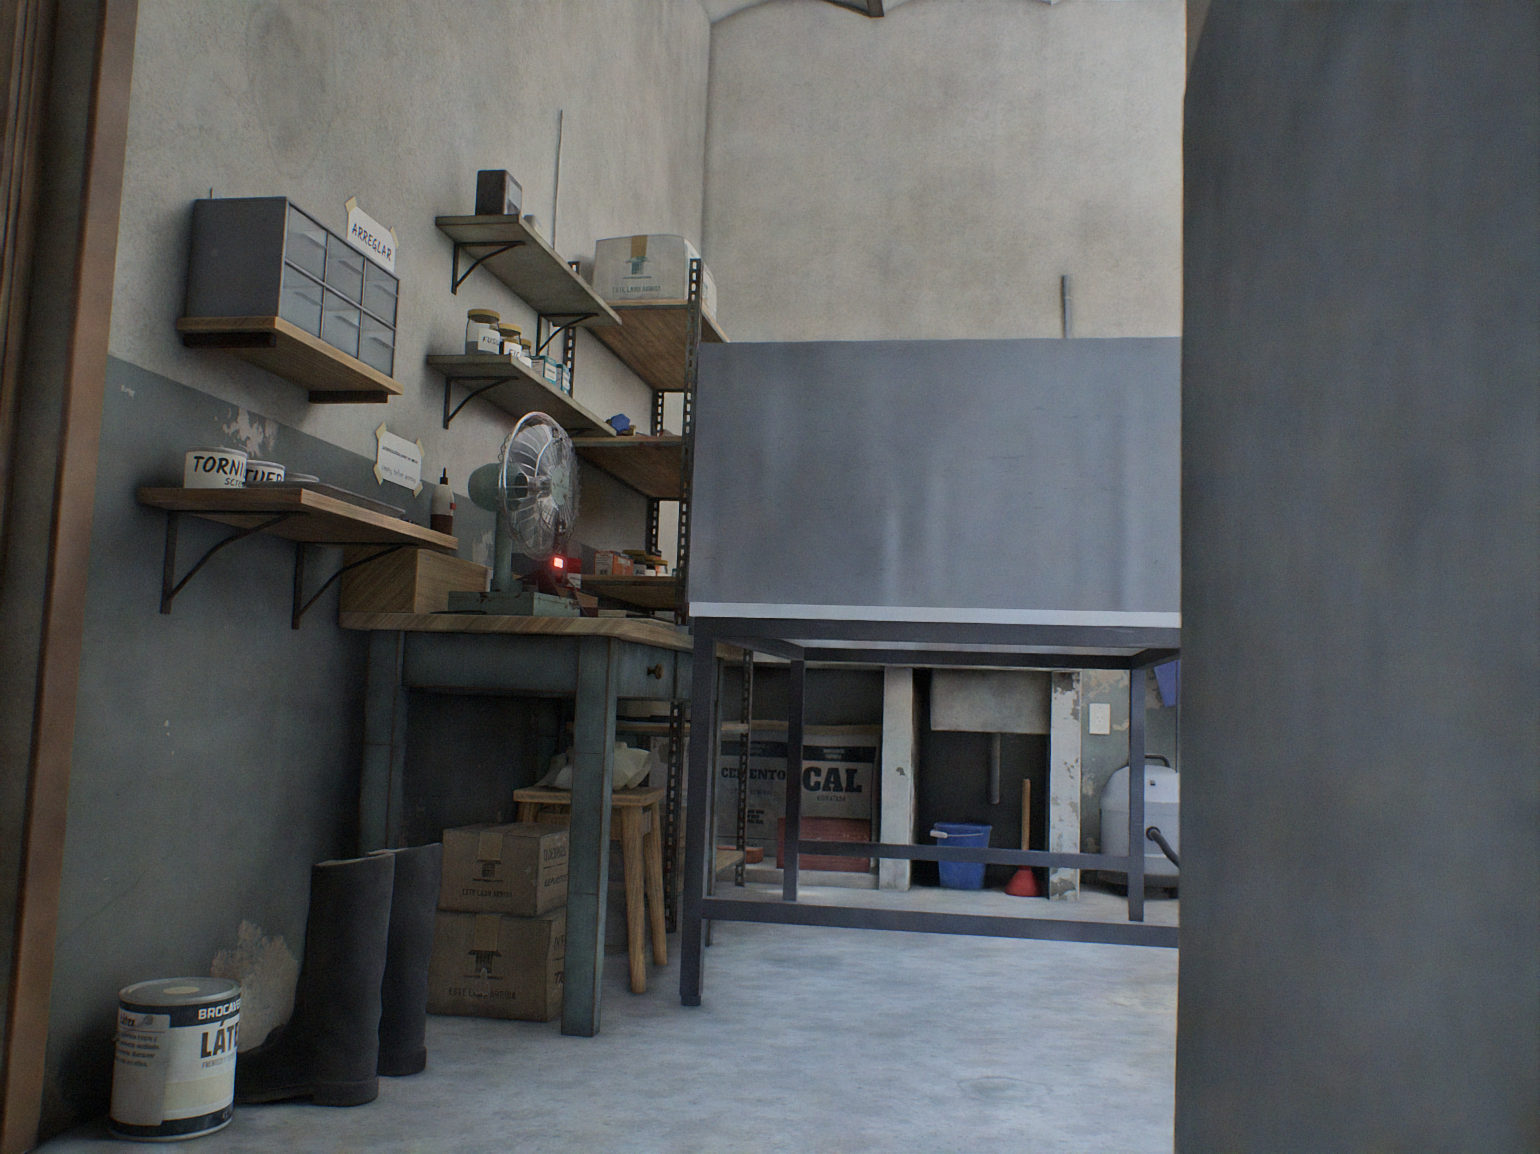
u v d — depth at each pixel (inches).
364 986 79.58
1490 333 13.68
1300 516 22.52
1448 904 14.68
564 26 149.88
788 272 214.03
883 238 211.96
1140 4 208.93
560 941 102.93
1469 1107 13.91
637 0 178.31
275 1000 93.61
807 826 185.09
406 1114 77.67
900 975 123.34
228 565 87.09
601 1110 79.70
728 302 215.21
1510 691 12.97
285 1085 79.08
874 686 204.57
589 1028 96.94
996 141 210.51
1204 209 34.64
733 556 110.35
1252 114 27.79
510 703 136.88
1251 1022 26.17
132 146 77.06
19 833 69.38
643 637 102.49
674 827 142.96
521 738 140.14
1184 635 37.15
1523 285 12.82
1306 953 21.52
